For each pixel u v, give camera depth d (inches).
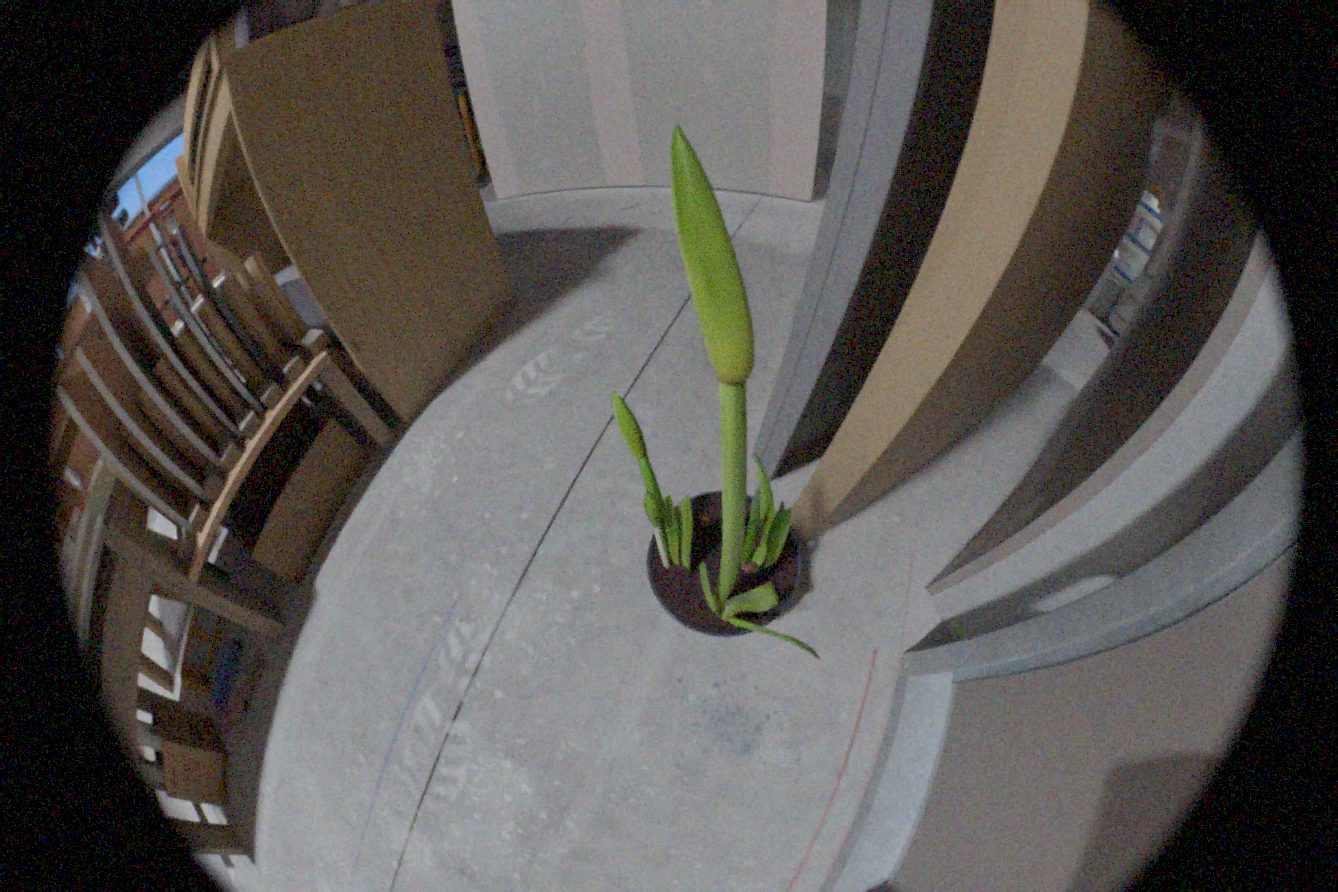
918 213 8.71
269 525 14.12
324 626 15.20
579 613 16.79
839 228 8.37
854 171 6.76
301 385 15.09
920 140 6.08
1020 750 6.05
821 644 15.22
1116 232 7.18
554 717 13.71
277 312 14.13
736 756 12.47
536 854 9.12
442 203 20.47
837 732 12.59
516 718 13.55
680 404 24.34
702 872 8.82
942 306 6.02
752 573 12.60
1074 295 10.65
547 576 17.94
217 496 9.85
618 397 9.19
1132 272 31.75
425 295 22.95
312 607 15.85
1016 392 24.20
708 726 13.42
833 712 13.20
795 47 28.44
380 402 27.27
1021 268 4.53
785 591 12.08
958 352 6.31
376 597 16.83
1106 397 10.02
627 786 11.76
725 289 3.36
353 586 17.12
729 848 9.60
